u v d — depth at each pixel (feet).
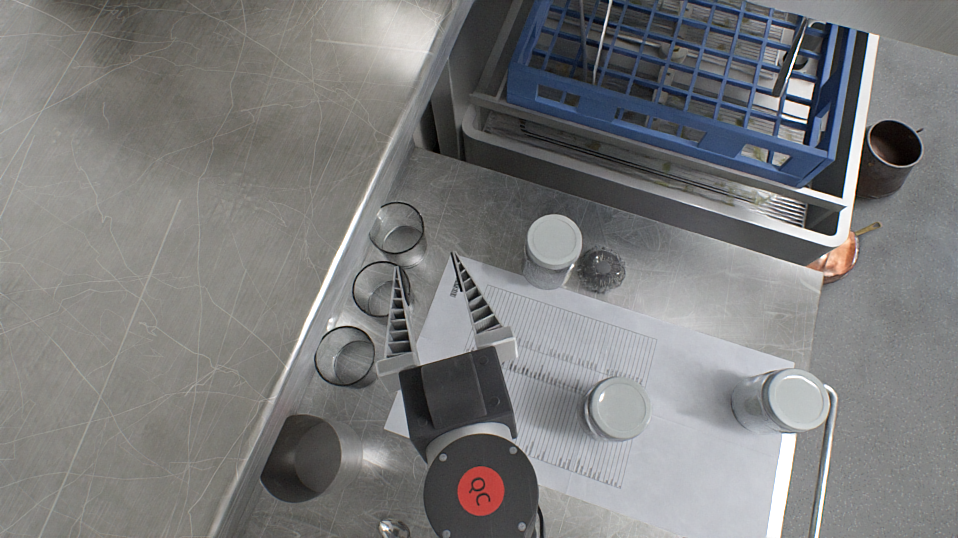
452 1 0.484
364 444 2.660
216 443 0.366
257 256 0.408
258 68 0.461
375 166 0.432
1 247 0.410
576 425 2.686
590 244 2.987
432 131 3.701
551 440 2.664
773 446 2.653
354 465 2.487
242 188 0.426
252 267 0.405
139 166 0.432
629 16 4.203
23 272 0.404
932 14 1.680
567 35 3.353
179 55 0.465
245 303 0.396
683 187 3.744
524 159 3.296
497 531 0.917
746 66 4.056
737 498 2.580
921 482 5.267
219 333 0.390
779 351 2.800
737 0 4.250
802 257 3.257
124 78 0.458
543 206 3.059
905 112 6.573
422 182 3.107
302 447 2.652
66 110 0.448
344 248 0.413
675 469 2.621
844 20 1.794
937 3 1.645
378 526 2.545
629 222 3.027
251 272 0.404
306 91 0.454
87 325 0.391
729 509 2.565
